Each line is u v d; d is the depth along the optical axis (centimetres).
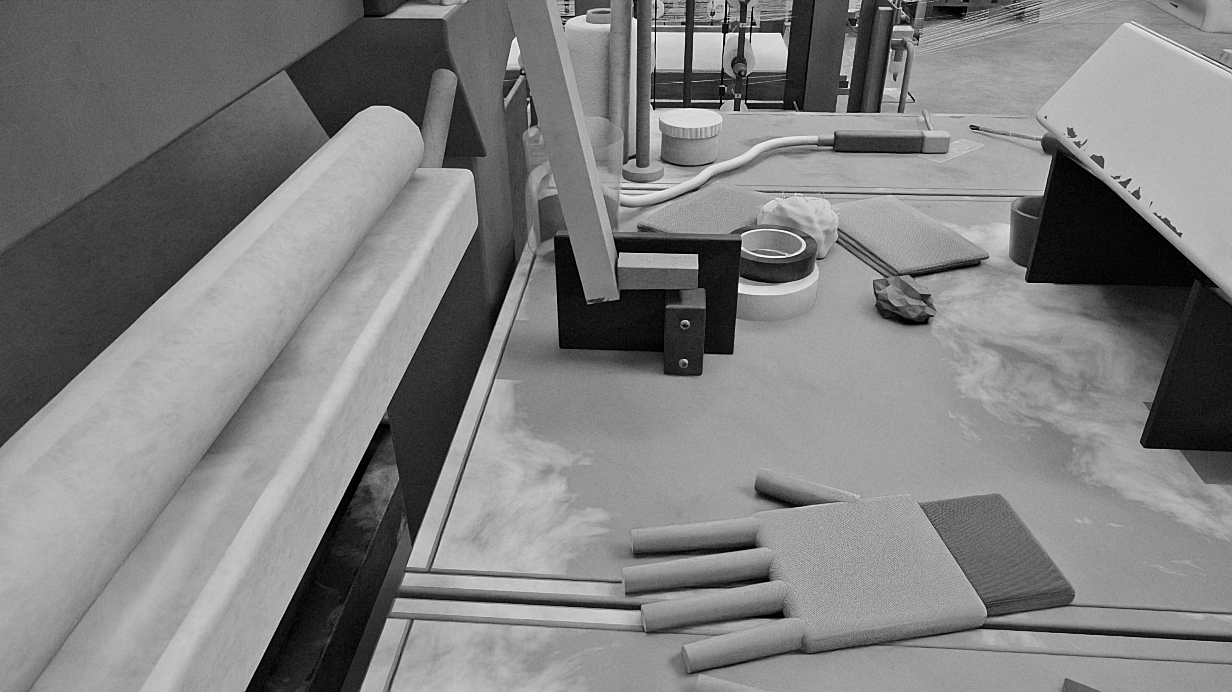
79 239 72.1
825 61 319.4
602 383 66.0
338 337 35.4
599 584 49.0
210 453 29.1
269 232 34.3
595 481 56.5
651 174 100.5
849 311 74.9
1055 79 471.8
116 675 21.6
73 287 71.2
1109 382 65.3
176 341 27.6
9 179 28.2
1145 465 57.1
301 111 100.1
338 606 150.8
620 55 96.3
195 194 84.2
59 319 69.9
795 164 105.4
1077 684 42.9
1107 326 72.2
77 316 71.4
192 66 38.6
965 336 71.1
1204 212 53.0
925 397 63.9
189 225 83.3
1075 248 76.7
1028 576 47.5
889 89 310.1
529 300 77.2
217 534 25.8
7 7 27.9
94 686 21.4
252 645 25.7
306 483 29.2
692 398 64.2
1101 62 71.0
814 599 46.0
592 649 45.2
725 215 88.6
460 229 49.0
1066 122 70.9
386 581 171.5
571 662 44.6
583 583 49.1
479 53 69.6
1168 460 57.5
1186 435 57.7
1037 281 78.7
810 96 326.6
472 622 47.0
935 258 80.8
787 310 73.5
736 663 44.4
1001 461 57.7
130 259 76.7
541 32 53.7
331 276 37.0
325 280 36.3
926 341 70.6
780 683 43.3
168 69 36.8
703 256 64.8
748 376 66.6
